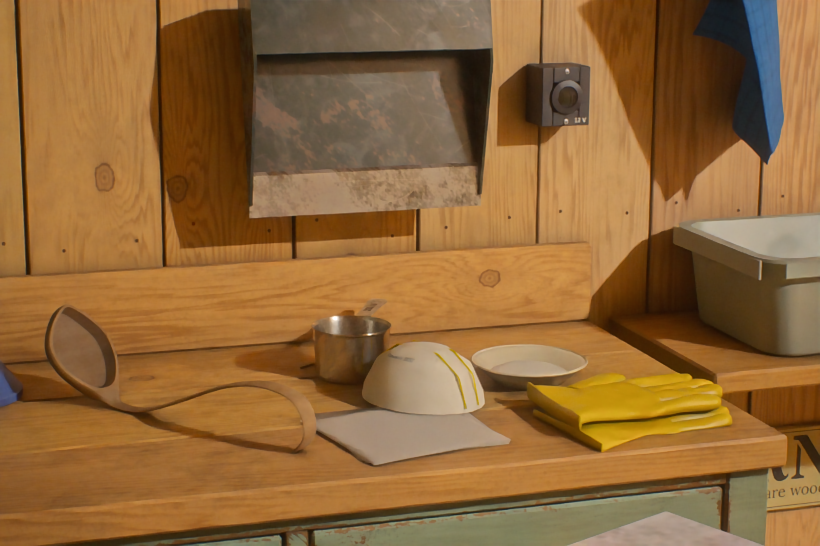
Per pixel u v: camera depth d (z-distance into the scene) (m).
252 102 1.682
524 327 1.901
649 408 1.548
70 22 1.706
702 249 1.856
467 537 1.463
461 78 1.791
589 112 1.901
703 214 1.972
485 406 1.606
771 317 1.771
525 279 1.896
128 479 1.400
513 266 1.888
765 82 1.815
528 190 1.897
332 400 1.622
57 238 1.746
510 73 1.862
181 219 1.781
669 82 1.924
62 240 1.748
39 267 1.747
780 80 1.913
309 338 1.831
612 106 1.908
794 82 1.973
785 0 1.948
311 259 1.819
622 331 1.924
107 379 1.619
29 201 1.730
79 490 1.374
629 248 1.951
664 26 1.908
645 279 1.966
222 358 1.766
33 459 1.448
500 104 1.866
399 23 1.710
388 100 1.767
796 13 1.956
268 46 1.670
